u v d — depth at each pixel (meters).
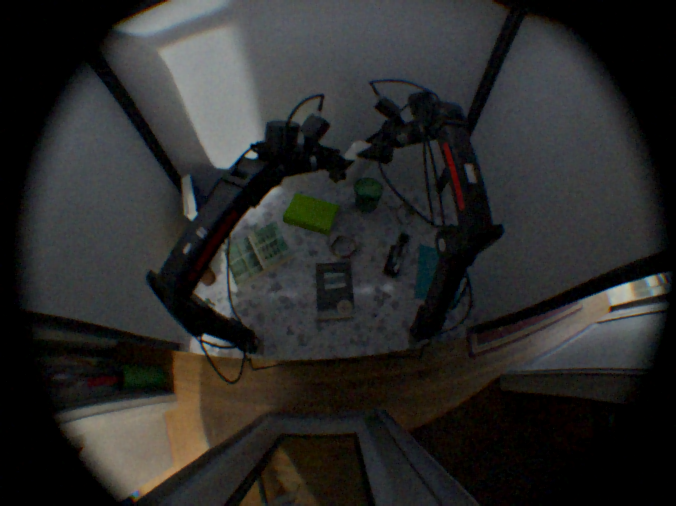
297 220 0.769
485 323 0.590
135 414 0.664
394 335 0.664
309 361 1.332
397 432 0.757
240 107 0.474
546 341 1.308
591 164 0.187
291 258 0.753
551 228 0.330
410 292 0.717
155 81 0.287
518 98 0.310
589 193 0.206
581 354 0.744
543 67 0.202
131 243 0.431
